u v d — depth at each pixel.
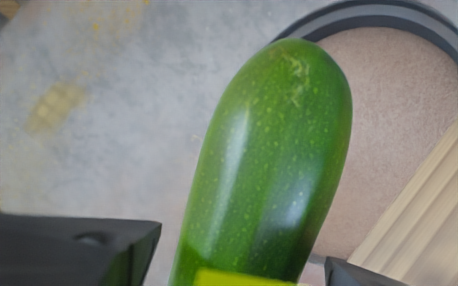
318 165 0.149
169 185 1.484
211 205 0.146
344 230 0.992
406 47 0.990
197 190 0.150
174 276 0.153
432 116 0.968
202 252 0.147
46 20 1.669
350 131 0.162
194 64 1.520
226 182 0.144
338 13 1.009
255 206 0.143
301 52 0.147
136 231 0.131
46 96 1.632
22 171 1.614
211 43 1.515
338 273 0.158
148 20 1.580
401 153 0.994
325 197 0.158
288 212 0.148
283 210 0.147
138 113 1.545
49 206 1.573
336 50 1.026
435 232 0.397
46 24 1.668
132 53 1.579
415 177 0.409
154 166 1.506
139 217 1.493
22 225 0.105
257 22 1.485
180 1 1.561
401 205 0.408
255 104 0.142
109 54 1.599
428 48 0.982
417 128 0.978
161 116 1.524
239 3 1.509
